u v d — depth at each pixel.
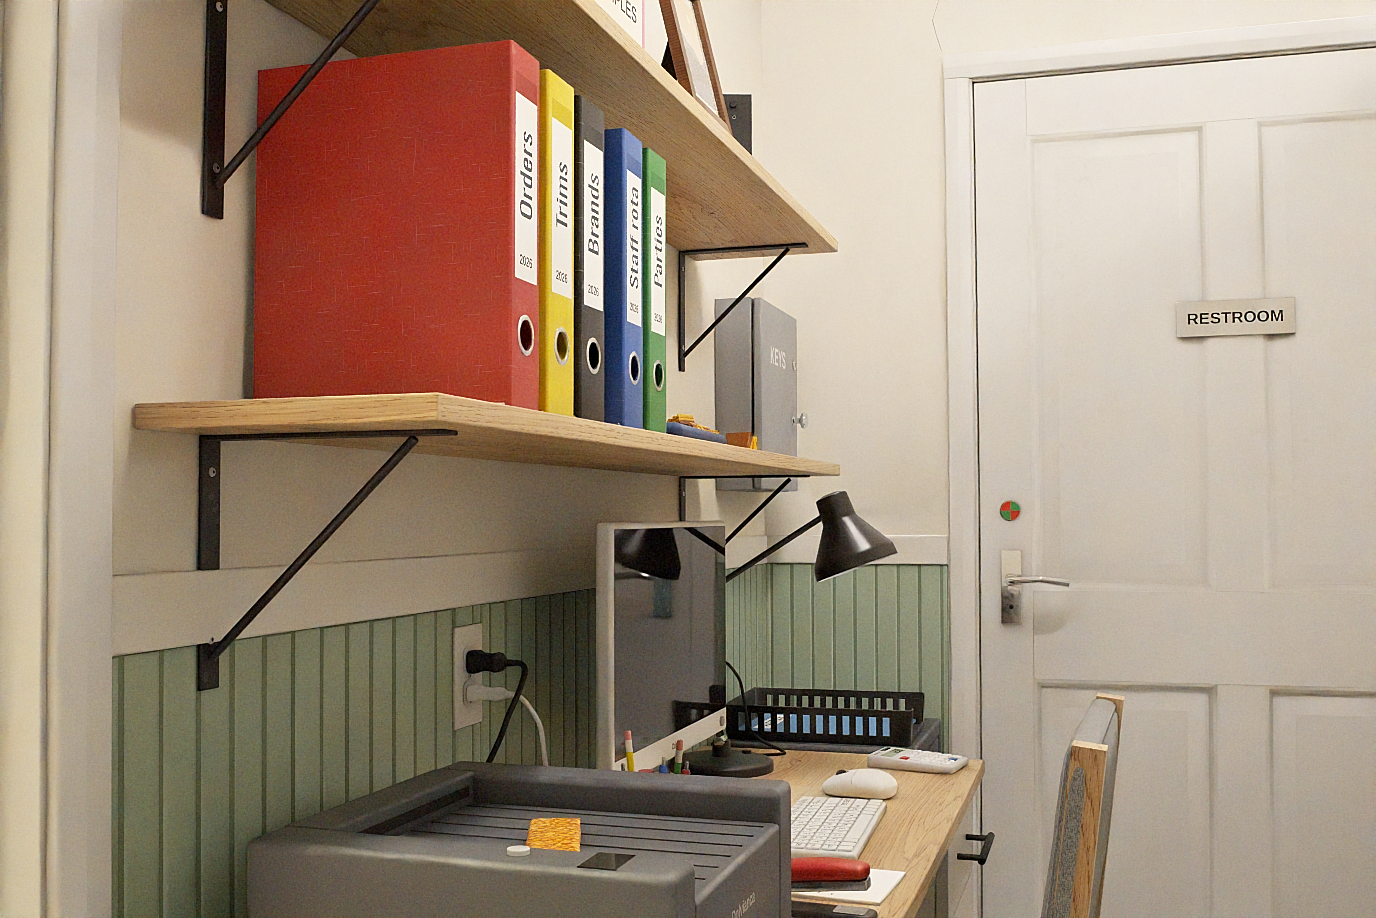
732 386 2.513
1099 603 2.663
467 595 1.531
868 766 2.186
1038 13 2.734
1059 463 2.699
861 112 2.841
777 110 2.898
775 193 1.907
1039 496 2.716
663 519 2.229
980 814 2.721
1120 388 2.667
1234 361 2.600
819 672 2.826
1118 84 2.683
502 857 0.973
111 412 0.975
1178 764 2.610
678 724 1.829
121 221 1.007
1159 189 2.656
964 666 2.724
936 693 2.750
